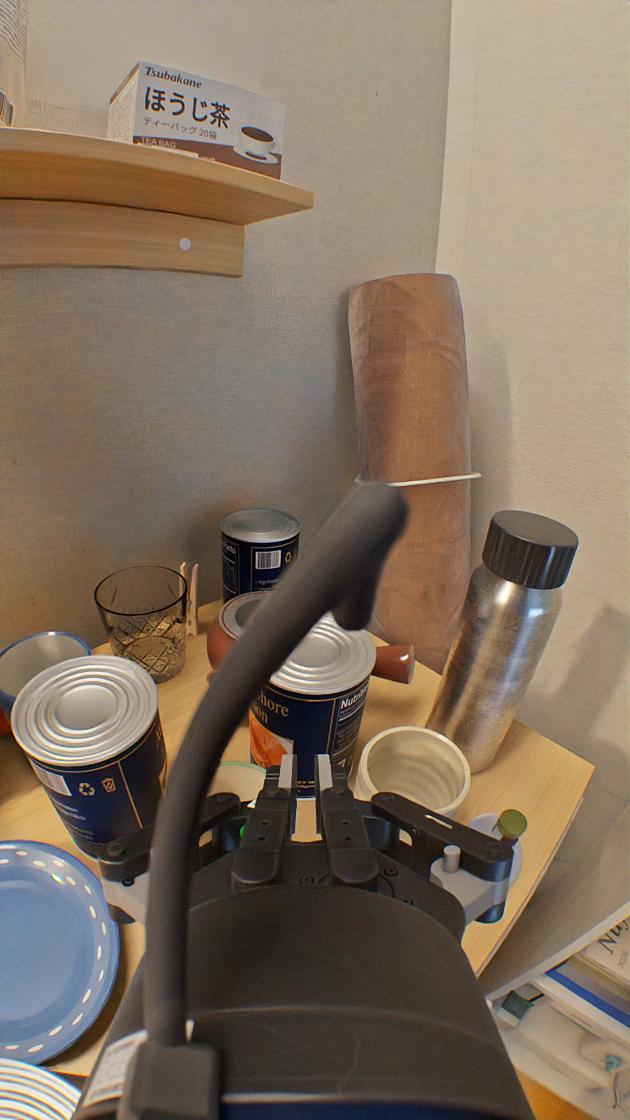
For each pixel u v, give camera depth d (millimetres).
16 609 391
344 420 618
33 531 379
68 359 342
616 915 339
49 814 269
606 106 347
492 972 623
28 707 221
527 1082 488
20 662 307
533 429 599
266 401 512
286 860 115
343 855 105
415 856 129
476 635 282
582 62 335
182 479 475
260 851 108
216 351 440
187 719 371
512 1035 564
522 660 272
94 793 206
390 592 573
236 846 145
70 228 281
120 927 208
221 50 282
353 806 146
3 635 389
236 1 257
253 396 496
